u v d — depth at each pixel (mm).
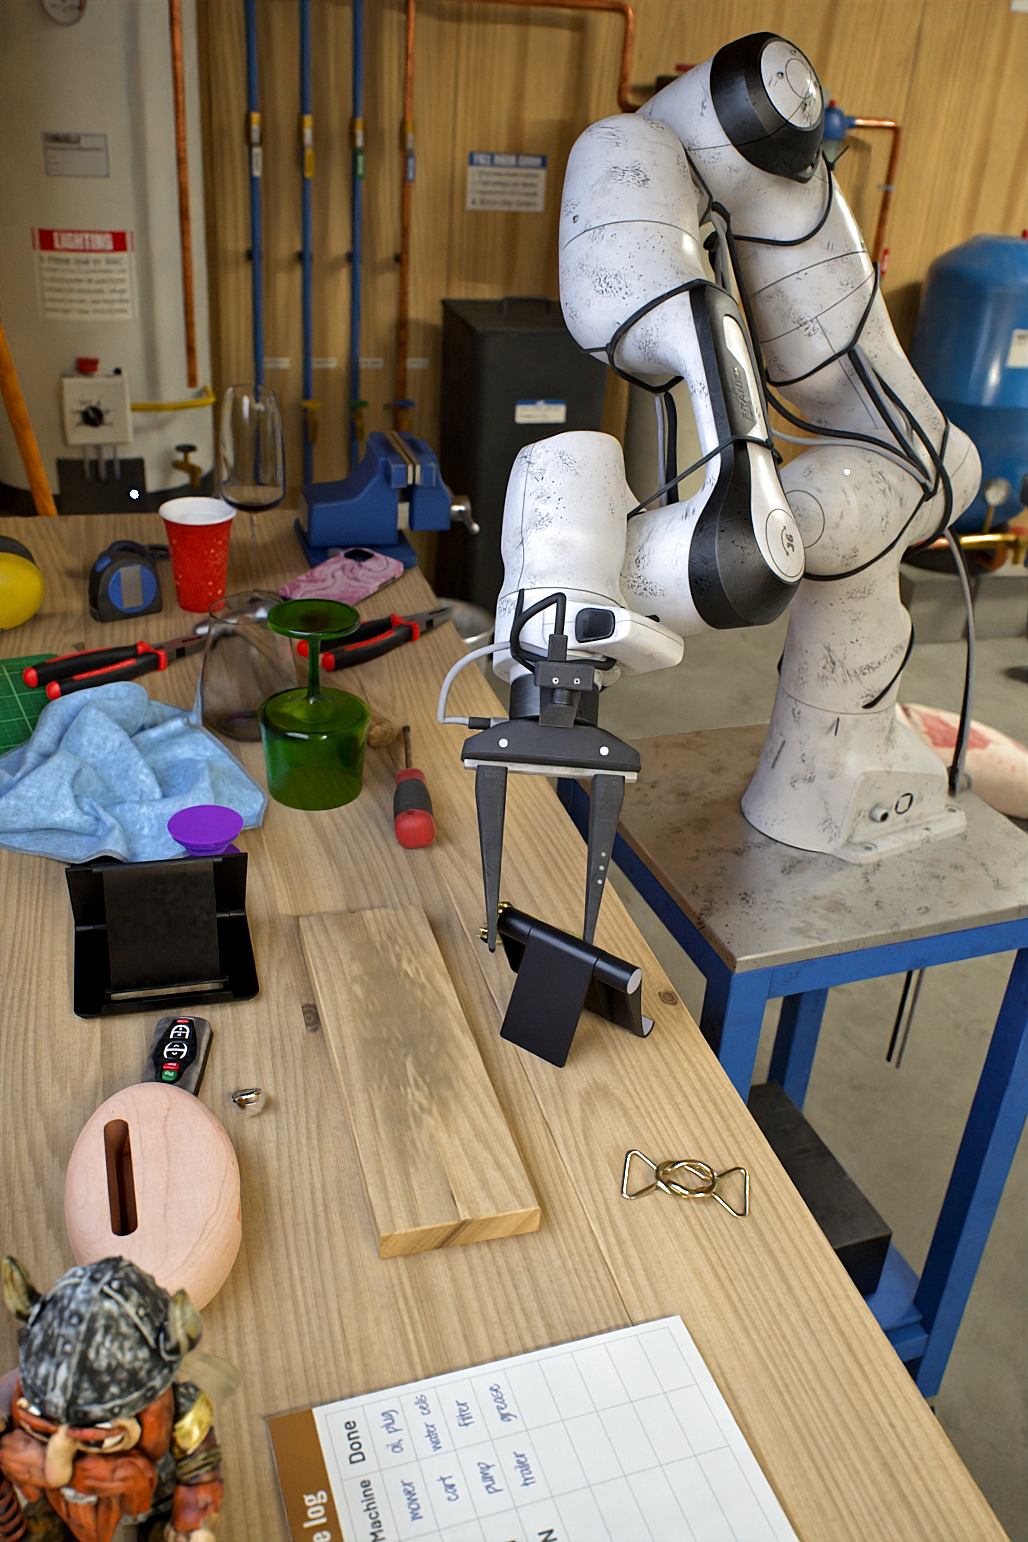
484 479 3349
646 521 987
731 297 1018
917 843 1338
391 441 1690
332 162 3284
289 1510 616
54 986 932
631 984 869
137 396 2886
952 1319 1566
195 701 1244
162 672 1367
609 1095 874
